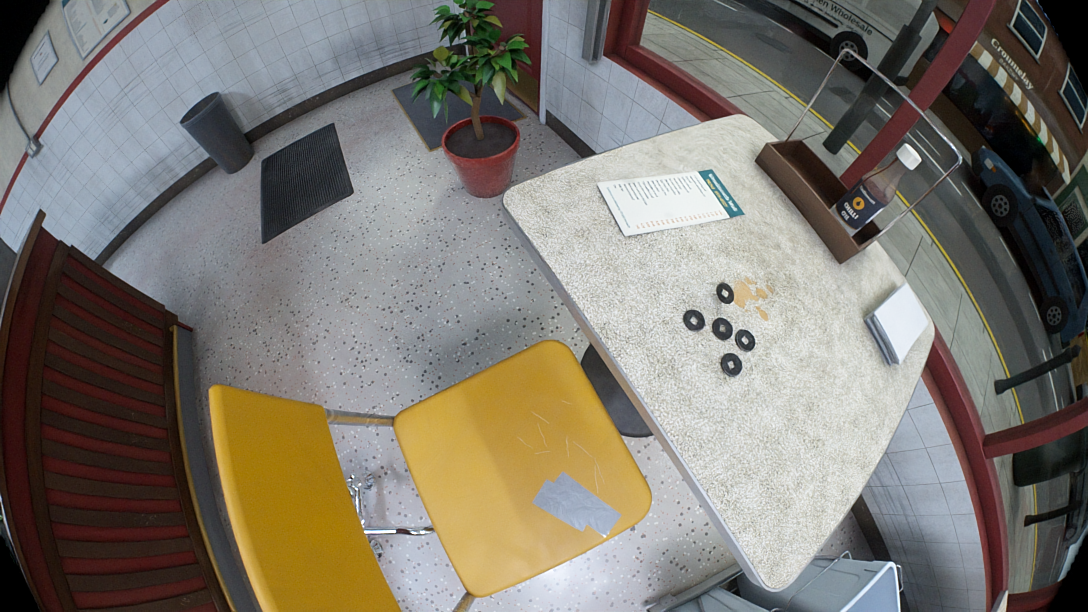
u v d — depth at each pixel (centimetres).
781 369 32.2
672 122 92.8
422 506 87.0
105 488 33.4
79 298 42.5
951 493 42.7
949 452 44.1
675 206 41.5
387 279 119.2
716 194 42.9
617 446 52.7
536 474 50.4
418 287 118.1
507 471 50.5
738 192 43.8
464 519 46.8
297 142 158.1
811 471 27.3
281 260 122.0
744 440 29.0
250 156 153.2
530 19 120.7
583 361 107.2
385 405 99.5
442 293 117.3
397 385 102.5
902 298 34.7
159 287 114.2
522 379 57.1
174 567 43.0
